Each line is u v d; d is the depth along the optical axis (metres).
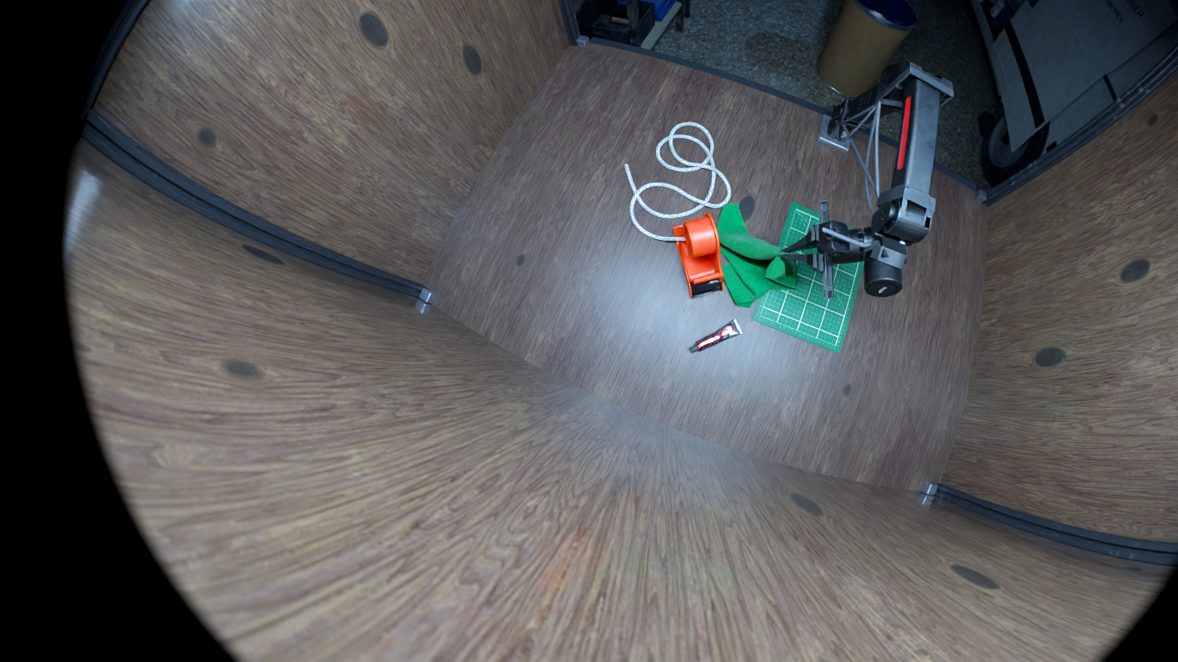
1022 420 0.450
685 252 0.782
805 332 0.729
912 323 0.732
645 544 0.203
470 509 0.158
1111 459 0.183
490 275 0.768
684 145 0.874
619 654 0.086
